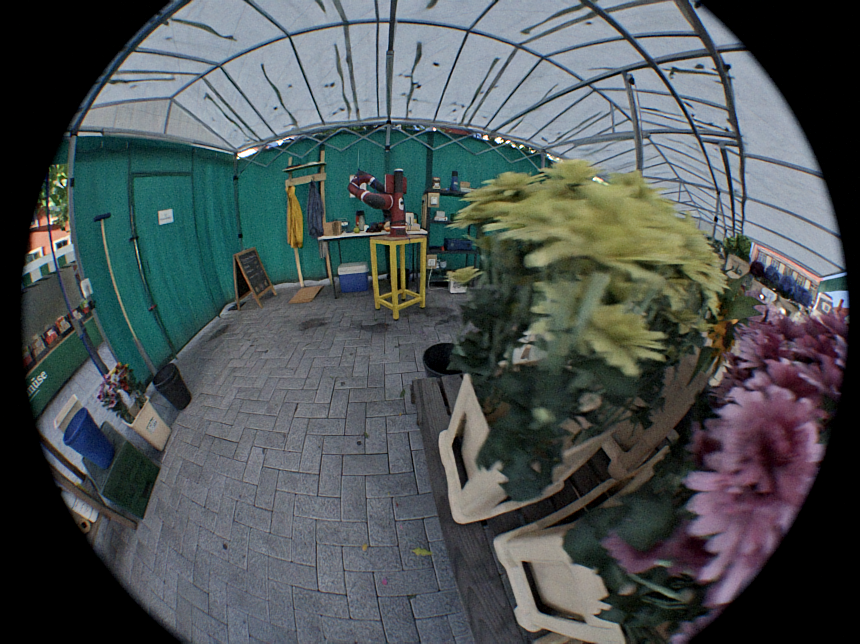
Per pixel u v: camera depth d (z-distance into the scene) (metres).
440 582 0.295
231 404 0.826
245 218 1.992
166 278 0.831
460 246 2.528
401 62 0.904
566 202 0.064
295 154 1.764
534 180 0.124
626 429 0.387
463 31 0.522
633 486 0.145
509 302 0.215
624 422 0.400
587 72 0.580
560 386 0.105
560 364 0.107
